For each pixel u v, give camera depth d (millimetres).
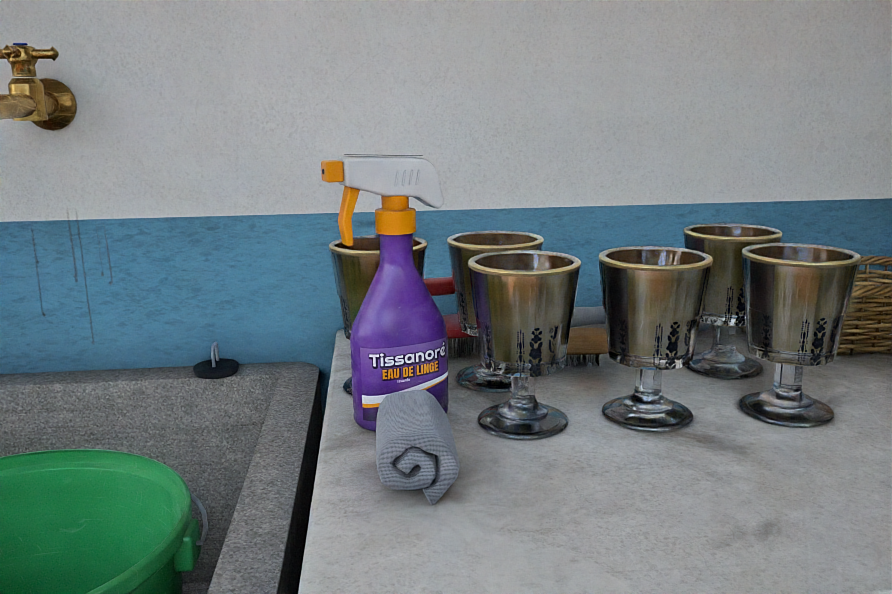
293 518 615
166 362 953
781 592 435
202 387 917
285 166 912
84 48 863
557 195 950
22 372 940
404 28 889
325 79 894
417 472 527
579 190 952
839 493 543
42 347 935
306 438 745
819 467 582
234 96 889
